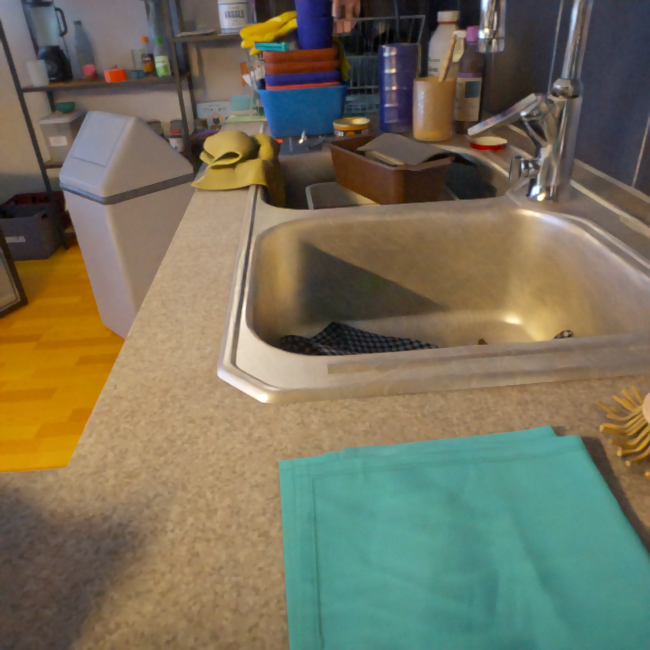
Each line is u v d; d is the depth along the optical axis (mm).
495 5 469
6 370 2028
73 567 271
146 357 434
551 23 920
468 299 758
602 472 309
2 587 262
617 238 583
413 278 739
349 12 1352
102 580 264
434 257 726
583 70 832
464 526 276
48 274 2775
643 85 693
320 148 1023
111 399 389
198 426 359
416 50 1022
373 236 707
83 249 2072
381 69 1049
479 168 933
